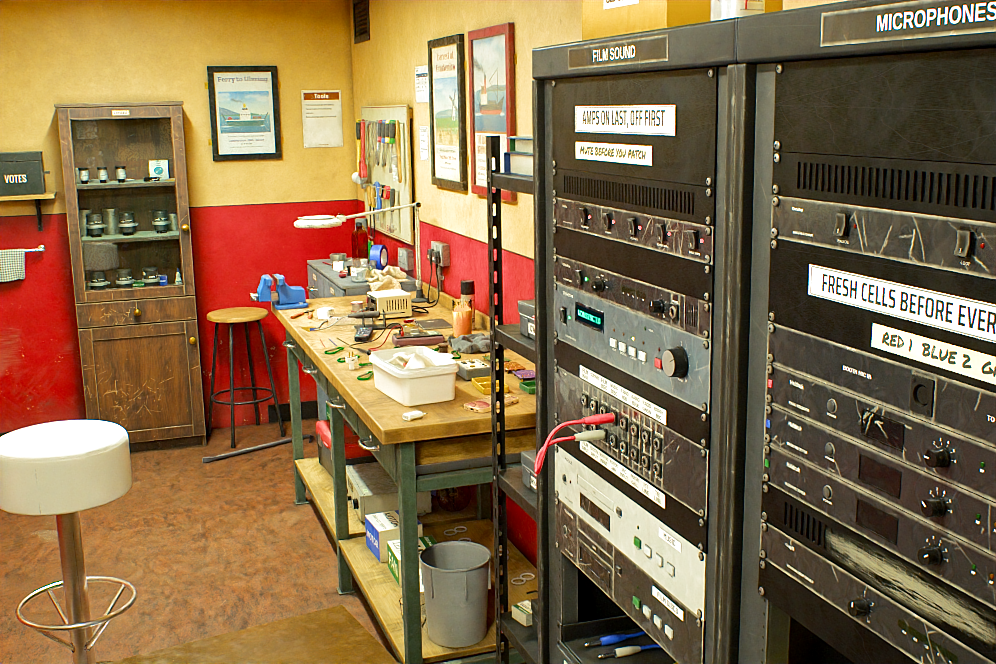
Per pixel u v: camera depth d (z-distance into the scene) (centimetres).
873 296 98.0
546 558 184.7
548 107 167.8
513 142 234.6
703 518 131.9
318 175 574.5
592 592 189.1
